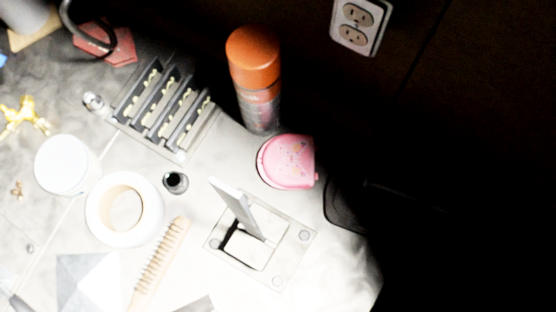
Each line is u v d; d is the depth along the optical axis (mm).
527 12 358
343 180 693
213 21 744
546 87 429
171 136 679
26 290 669
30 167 727
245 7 643
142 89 729
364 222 675
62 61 781
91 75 771
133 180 669
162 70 759
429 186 709
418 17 457
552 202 638
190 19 786
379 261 679
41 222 700
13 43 782
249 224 451
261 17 646
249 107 619
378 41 463
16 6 702
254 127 699
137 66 774
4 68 782
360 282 671
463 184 781
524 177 626
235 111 748
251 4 626
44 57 785
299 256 673
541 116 477
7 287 658
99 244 690
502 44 416
